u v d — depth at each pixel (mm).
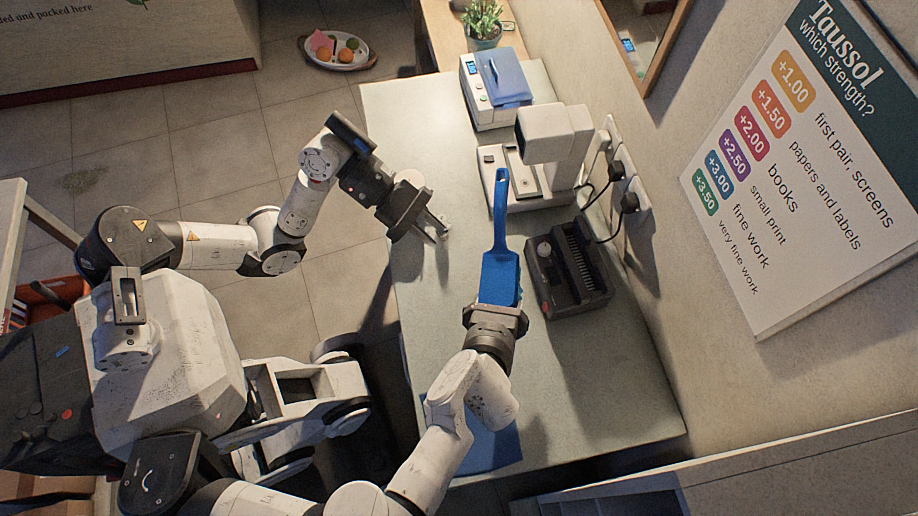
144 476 677
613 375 1135
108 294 695
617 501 770
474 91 1383
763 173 721
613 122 1168
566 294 1144
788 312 721
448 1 1790
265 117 2554
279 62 2720
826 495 493
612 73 1134
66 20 2226
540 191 1281
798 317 704
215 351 809
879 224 559
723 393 933
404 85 1508
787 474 501
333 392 1309
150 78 2598
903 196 527
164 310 799
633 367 1143
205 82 2655
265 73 2685
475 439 1073
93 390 735
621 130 1142
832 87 586
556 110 1113
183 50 2480
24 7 2137
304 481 1666
